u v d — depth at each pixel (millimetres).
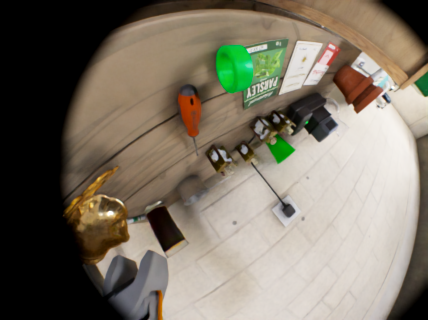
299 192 444
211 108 152
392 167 694
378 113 976
